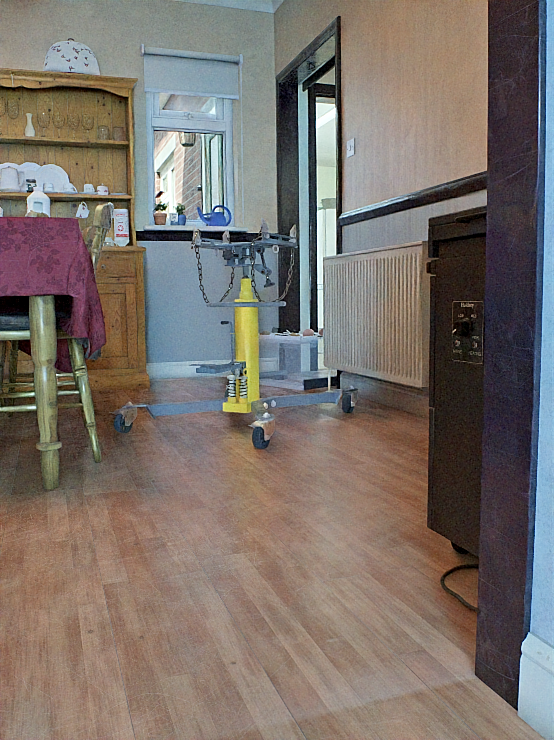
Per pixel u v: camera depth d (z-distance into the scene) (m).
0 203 4.000
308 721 0.800
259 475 1.957
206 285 4.507
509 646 0.818
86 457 2.210
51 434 1.815
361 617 1.068
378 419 2.842
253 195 4.552
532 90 0.733
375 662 0.932
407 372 2.787
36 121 4.019
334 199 9.687
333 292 3.447
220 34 4.367
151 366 4.423
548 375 0.751
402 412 3.008
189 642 0.995
